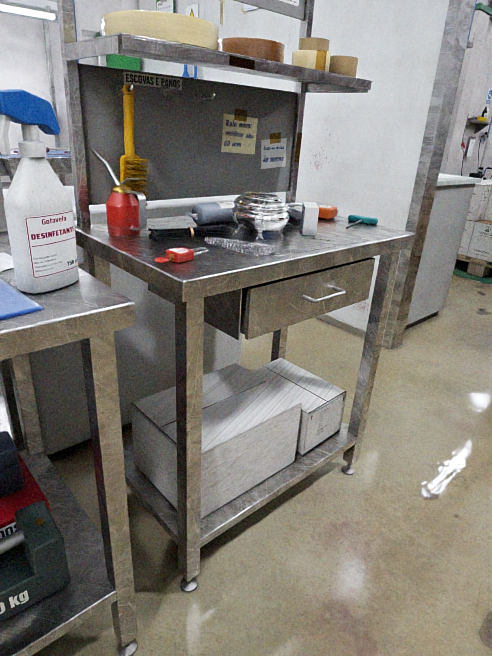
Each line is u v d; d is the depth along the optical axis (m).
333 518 1.396
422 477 1.587
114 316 0.642
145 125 1.091
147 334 1.621
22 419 1.179
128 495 1.433
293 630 1.074
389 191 2.297
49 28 3.163
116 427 0.747
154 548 1.260
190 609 1.106
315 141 2.564
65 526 1.025
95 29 3.364
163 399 1.256
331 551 1.285
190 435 0.938
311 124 2.556
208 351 1.860
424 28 1.978
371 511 1.431
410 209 2.229
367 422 1.871
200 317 0.842
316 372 2.231
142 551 1.249
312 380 1.515
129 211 0.992
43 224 0.634
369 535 1.344
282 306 0.974
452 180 2.436
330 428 1.472
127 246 0.936
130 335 1.573
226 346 1.923
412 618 1.116
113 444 0.755
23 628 0.813
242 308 0.928
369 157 2.335
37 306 0.614
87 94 0.978
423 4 1.956
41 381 1.406
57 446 1.528
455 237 2.760
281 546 1.292
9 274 0.735
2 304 0.612
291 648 1.035
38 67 3.203
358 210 2.461
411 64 2.059
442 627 1.098
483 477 1.603
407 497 1.495
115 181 1.000
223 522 1.150
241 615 1.100
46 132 0.637
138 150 1.101
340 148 2.452
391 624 1.099
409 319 2.719
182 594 1.141
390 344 2.506
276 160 1.416
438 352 2.517
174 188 1.206
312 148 2.591
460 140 4.725
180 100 1.129
